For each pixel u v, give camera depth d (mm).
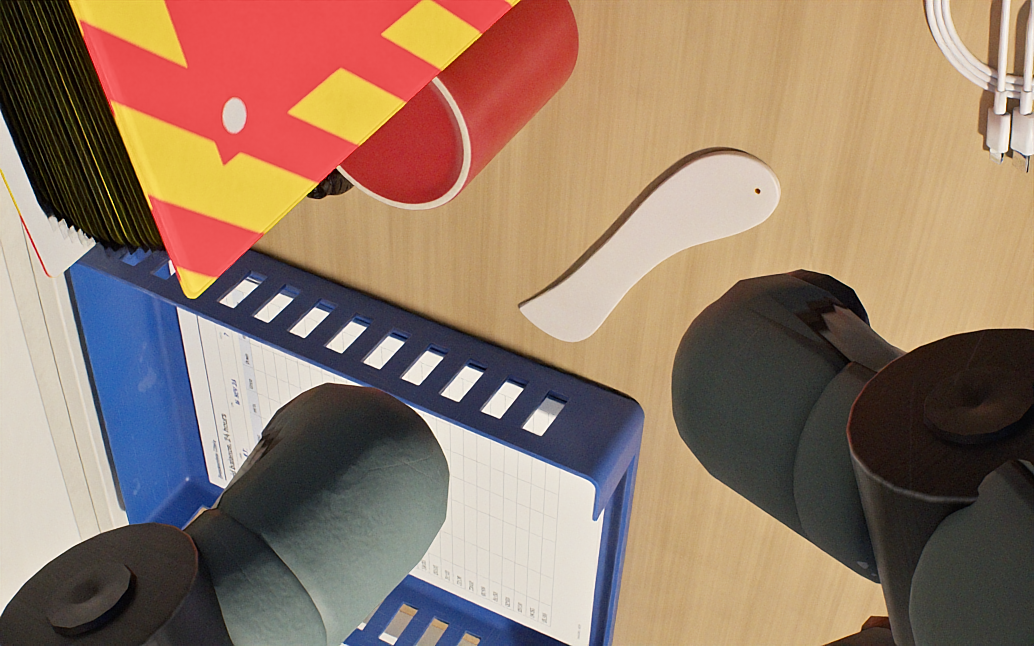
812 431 87
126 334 883
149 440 950
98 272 799
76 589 94
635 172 653
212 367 903
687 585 816
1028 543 69
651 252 672
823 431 86
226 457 961
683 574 812
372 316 781
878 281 623
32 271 849
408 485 103
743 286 100
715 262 662
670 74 611
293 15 354
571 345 743
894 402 83
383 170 593
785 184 617
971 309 607
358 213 761
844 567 744
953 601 72
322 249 794
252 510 98
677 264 675
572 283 710
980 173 565
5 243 817
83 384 903
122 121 311
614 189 666
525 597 887
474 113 556
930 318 621
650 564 821
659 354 716
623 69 622
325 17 365
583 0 610
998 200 568
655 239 666
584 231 691
